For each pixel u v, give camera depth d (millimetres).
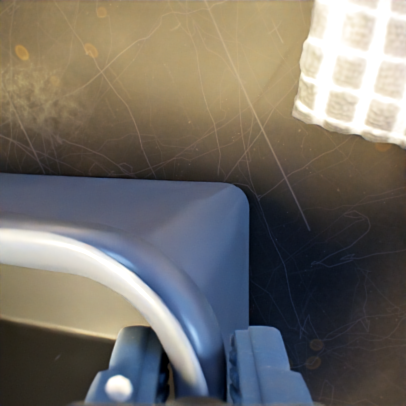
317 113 152
